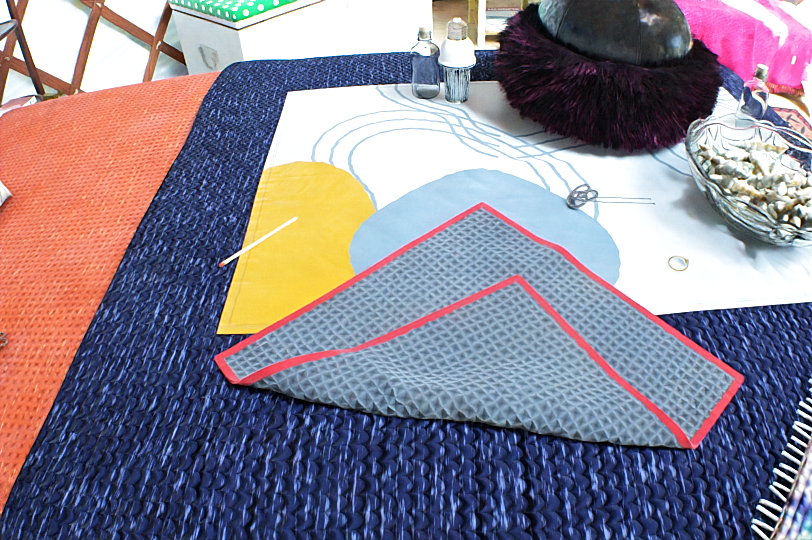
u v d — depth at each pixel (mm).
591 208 547
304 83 788
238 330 454
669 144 632
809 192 476
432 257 502
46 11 1481
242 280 497
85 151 726
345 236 533
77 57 1677
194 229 551
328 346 436
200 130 698
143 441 381
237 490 354
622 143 588
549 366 408
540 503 338
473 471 358
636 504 331
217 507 345
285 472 363
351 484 355
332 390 390
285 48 1693
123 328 456
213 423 392
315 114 713
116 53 1828
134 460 370
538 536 323
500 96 727
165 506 345
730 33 1850
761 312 438
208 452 375
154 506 345
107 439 380
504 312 449
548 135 650
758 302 445
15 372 437
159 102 800
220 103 751
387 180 595
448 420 387
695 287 463
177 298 483
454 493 348
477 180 588
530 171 593
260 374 395
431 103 719
